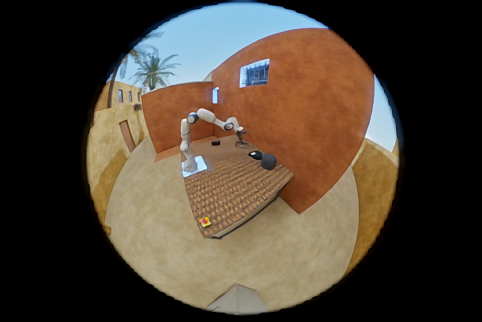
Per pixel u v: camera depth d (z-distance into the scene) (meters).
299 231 0.982
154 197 1.207
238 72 1.353
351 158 0.445
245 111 1.702
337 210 1.075
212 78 2.439
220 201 0.736
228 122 0.880
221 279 0.363
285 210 1.369
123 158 1.587
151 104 1.550
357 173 1.740
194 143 3.280
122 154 1.523
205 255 0.667
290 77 0.704
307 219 1.139
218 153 1.362
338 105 0.417
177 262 0.403
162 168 1.967
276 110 1.126
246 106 1.619
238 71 1.338
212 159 1.230
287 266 0.499
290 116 0.985
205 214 0.612
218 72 1.959
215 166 1.116
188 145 0.822
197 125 3.229
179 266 0.356
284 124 1.112
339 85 0.288
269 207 1.442
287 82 0.777
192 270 0.382
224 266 0.567
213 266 0.538
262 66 1.032
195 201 0.695
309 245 0.703
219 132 3.362
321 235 0.773
